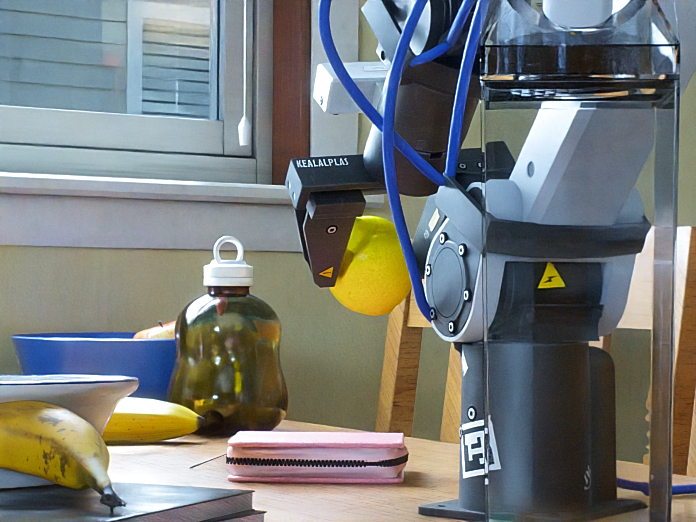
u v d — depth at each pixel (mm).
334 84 1016
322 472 995
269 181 1798
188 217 1664
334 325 1768
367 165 1012
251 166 1786
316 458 995
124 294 1634
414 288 854
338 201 1004
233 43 1783
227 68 1778
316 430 1374
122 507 703
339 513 861
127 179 1611
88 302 1613
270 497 926
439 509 849
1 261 1565
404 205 1820
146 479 1010
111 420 1236
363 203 1010
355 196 1011
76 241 1598
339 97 1023
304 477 998
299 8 1754
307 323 1750
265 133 1796
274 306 1728
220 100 1784
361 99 798
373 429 1794
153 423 1244
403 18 927
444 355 1847
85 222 1603
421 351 1830
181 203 1660
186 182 1646
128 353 1391
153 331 1457
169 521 706
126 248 1636
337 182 1000
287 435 1041
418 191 1004
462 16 848
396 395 1567
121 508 699
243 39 1790
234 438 1022
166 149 1737
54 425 728
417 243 1096
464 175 841
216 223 1681
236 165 1776
